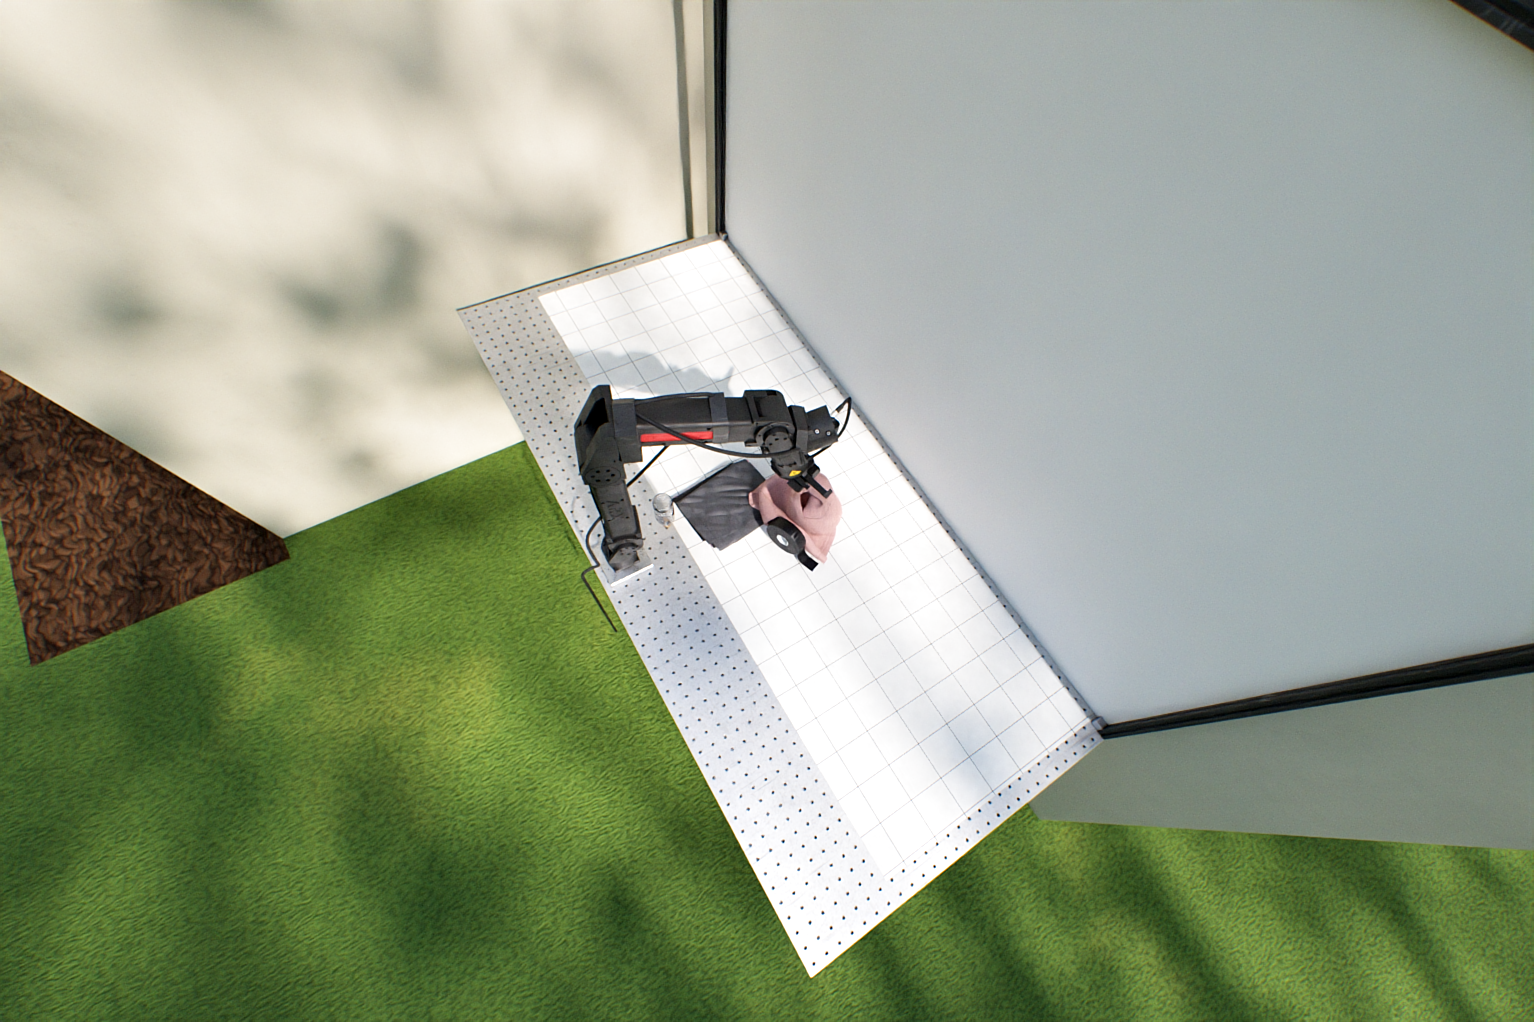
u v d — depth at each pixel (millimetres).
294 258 1213
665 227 1657
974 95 751
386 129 1124
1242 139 541
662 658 1069
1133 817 1325
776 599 1142
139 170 984
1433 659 600
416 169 1205
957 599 1190
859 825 993
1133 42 579
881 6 810
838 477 1276
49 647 1602
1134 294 692
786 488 1202
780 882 944
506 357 1300
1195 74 549
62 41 836
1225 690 839
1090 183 677
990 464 1053
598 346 1342
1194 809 1140
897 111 869
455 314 1516
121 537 1745
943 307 974
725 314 1430
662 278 1453
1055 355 827
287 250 1195
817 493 1082
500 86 1170
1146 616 903
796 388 1363
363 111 1083
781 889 940
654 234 1656
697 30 1288
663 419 750
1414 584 585
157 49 890
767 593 1145
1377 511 583
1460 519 532
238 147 1029
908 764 1044
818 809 996
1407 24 430
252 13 913
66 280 1045
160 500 1804
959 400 1046
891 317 1104
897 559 1211
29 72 842
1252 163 543
